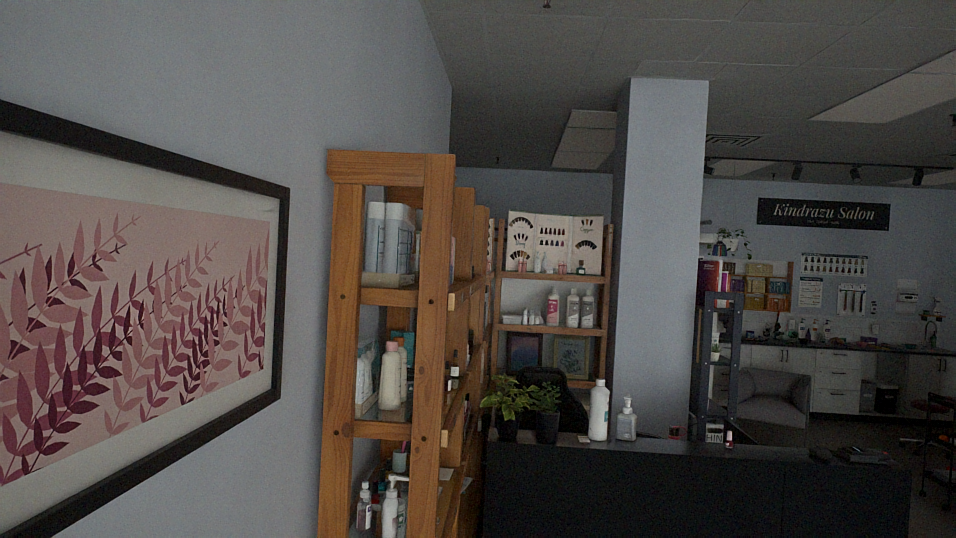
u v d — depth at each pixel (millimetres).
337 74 1652
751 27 2929
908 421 7395
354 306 1547
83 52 700
